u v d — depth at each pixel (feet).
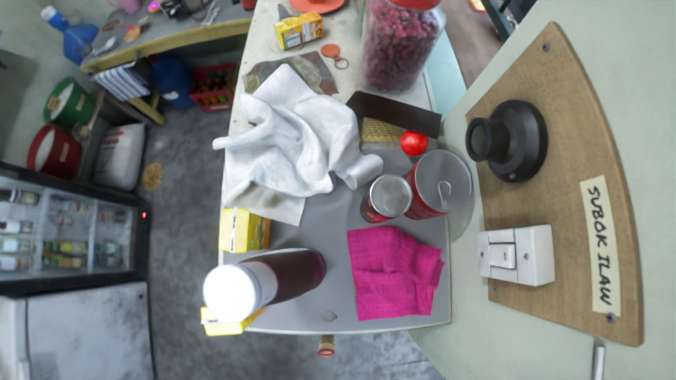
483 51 1.569
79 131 2.860
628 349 0.234
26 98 2.259
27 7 1.872
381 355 3.605
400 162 1.331
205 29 2.470
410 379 3.445
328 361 3.604
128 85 2.927
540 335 0.501
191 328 3.760
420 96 1.452
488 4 0.932
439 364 1.175
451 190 0.924
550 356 0.439
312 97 1.351
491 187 0.803
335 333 1.116
